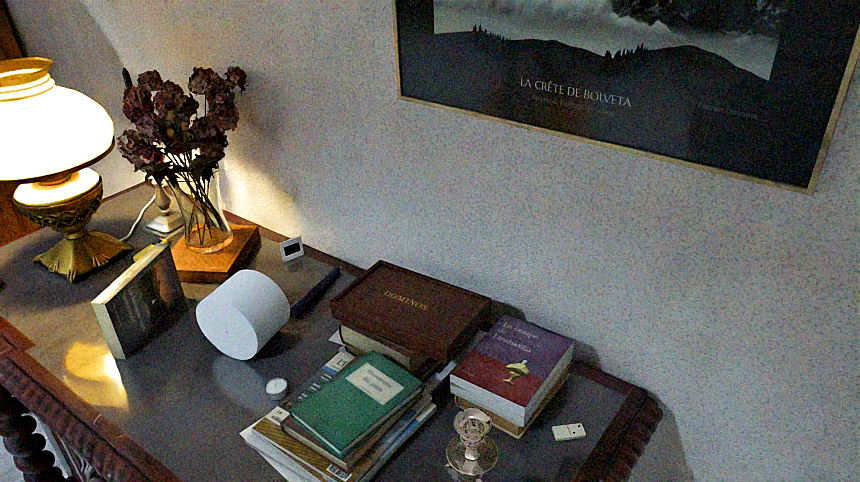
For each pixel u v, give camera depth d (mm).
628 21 813
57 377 1121
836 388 881
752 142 789
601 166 946
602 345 1102
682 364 1019
